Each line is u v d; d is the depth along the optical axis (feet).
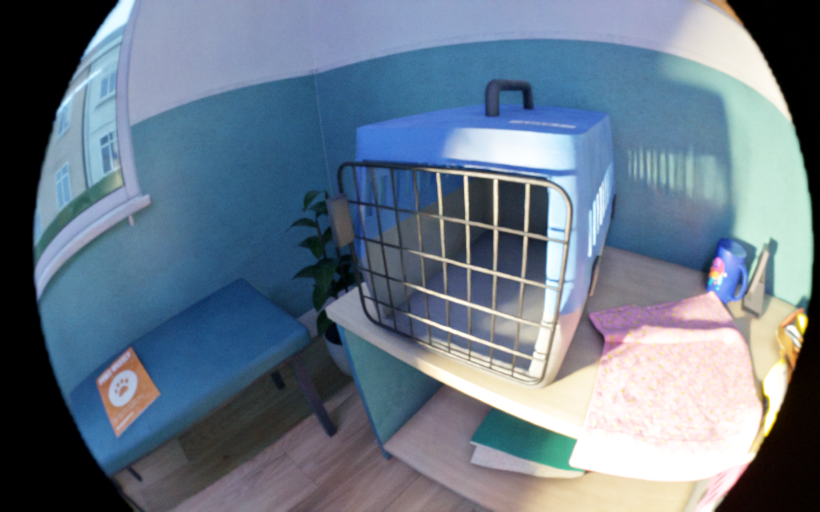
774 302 1.118
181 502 1.688
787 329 0.797
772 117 0.783
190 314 2.454
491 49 2.126
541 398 1.155
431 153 1.046
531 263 2.037
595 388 1.126
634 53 1.490
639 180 1.864
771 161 0.973
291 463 2.560
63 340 1.245
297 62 3.176
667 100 1.489
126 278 2.154
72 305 1.483
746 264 1.406
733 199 1.377
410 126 1.092
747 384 0.765
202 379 1.770
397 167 1.050
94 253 1.775
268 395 3.370
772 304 1.117
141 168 2.111
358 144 1.226
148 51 1.689
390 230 1.657
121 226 2.038
